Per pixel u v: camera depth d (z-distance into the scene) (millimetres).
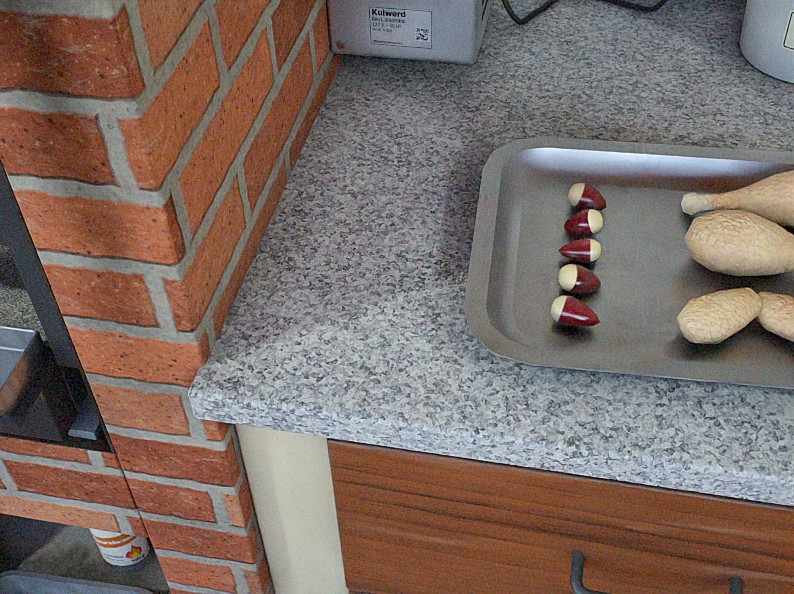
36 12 504
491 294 711
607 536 741
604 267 751
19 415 695
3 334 724
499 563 800
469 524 767
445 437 651
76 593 1434
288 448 778
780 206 751
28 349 703
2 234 659
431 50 899
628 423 646
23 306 890
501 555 790
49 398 761
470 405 660
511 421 650
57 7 499
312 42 862
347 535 816
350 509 786
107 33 504
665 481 638
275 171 800
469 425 649
